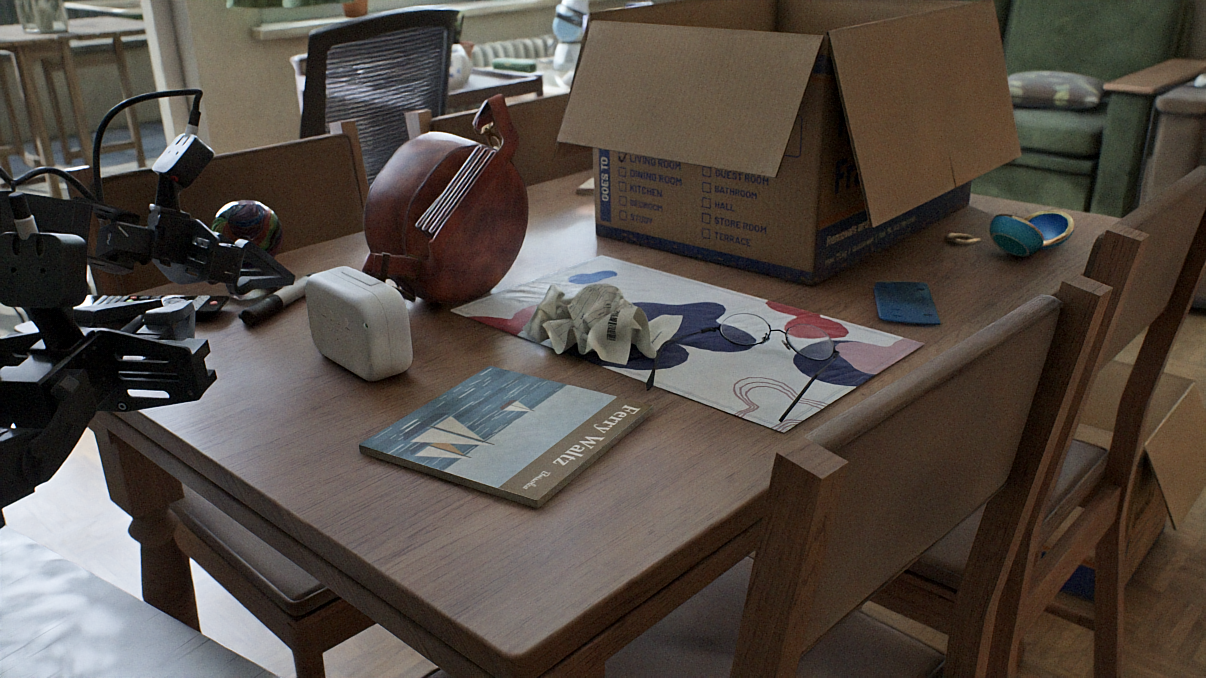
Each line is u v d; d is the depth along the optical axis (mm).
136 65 6218
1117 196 3483
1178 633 1771
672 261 1329
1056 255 1317
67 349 667
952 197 1480
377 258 1079
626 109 1265
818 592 689
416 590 699
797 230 1217
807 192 1192
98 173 1000
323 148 1509
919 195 1236
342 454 876
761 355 1044
